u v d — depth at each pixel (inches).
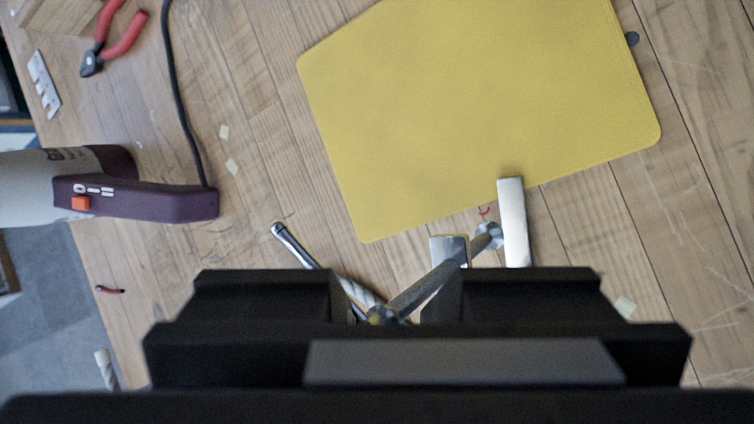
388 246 15.07
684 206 10.80
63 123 23.93
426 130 13.62
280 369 2.63
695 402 2.09
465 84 12.83
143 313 22.79
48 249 98.79
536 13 11.65
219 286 3.30
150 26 19.35
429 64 13.27
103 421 2.04
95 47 20.99
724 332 10.77
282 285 3.29
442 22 12.90
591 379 2.24
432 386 2.27
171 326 2.70
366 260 15.59
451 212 13.61
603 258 11.86
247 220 18.15
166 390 2.52
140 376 23.80
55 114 24.20
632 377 2.63
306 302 3.17
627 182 11.33
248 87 17.10
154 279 21.89
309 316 3.01
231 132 17.88
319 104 15.41
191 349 2.59
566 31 11.36
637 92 10.80
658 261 11.24
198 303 3.17
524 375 2.28
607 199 11.61
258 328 2.67
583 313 3.00
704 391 2.15
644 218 11.26
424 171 13.85
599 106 11.25
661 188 10.98
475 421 2.02
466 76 12.79
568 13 11.28
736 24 9.83
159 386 2.69
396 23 13.60
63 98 23.58
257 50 16.62
